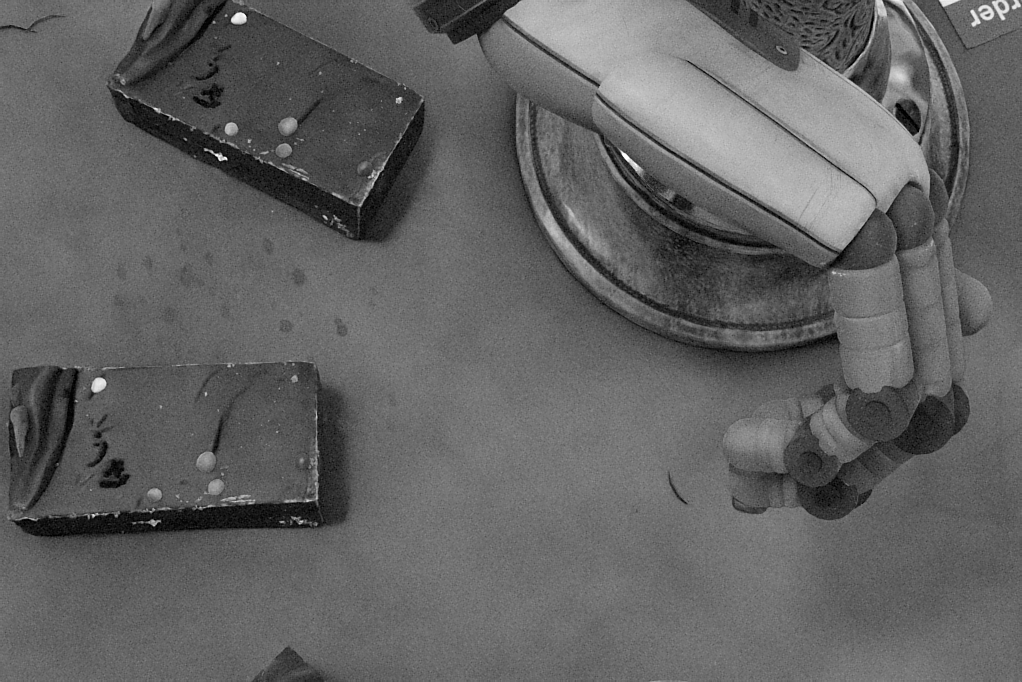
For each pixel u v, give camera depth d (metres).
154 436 0.500
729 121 0.339
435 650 0.513
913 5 0.564
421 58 0.568
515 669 0.512
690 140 0.339
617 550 0.523
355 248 0.548
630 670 0.513
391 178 0.544
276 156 0.525
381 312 0.542
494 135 0.561
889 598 0.522
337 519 0.523
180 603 0.514
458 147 0.559
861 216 0.338
